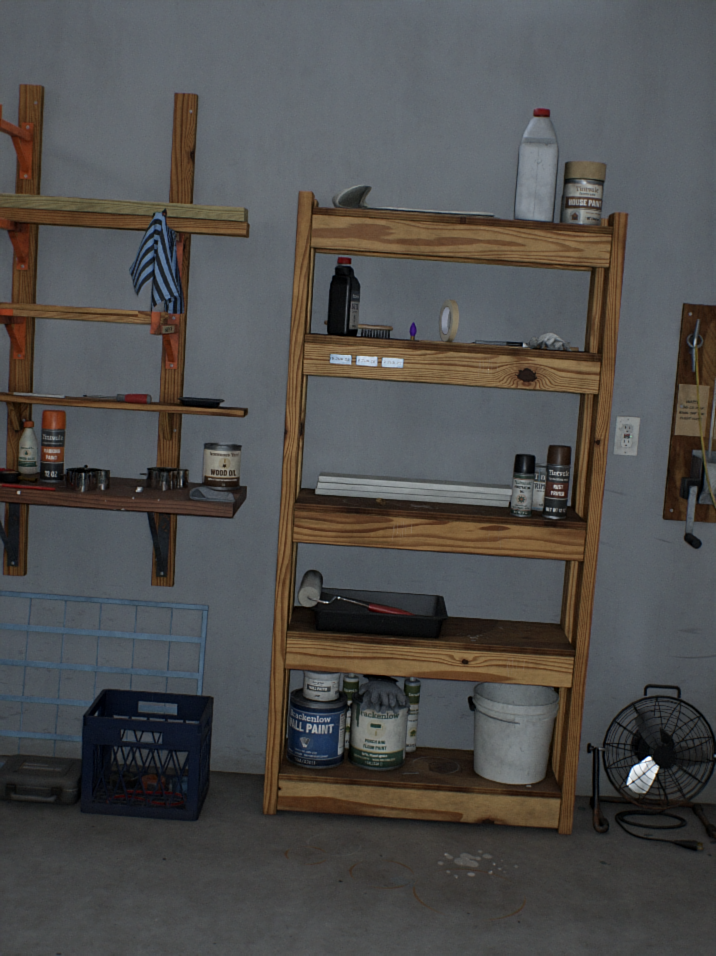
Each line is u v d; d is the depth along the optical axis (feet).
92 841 10.747
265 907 9.769
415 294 11.964
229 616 12.394
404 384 12.075
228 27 11.675
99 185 11.880
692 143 11.741
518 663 11.368
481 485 11.910
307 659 11.395
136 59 11.725
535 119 10.763
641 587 12.291
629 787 11.802
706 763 12.510
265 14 11.654
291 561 11.390
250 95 11.752
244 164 11.834
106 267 11.978
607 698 12.439
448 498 11.827
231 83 11.740
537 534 11.214
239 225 11.366
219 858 10.593
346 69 11.707
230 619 12.398
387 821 11.622
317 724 11.672
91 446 12.201
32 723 12.569
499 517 11.197
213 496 11.121
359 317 12.000
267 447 12.174
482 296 11.956
